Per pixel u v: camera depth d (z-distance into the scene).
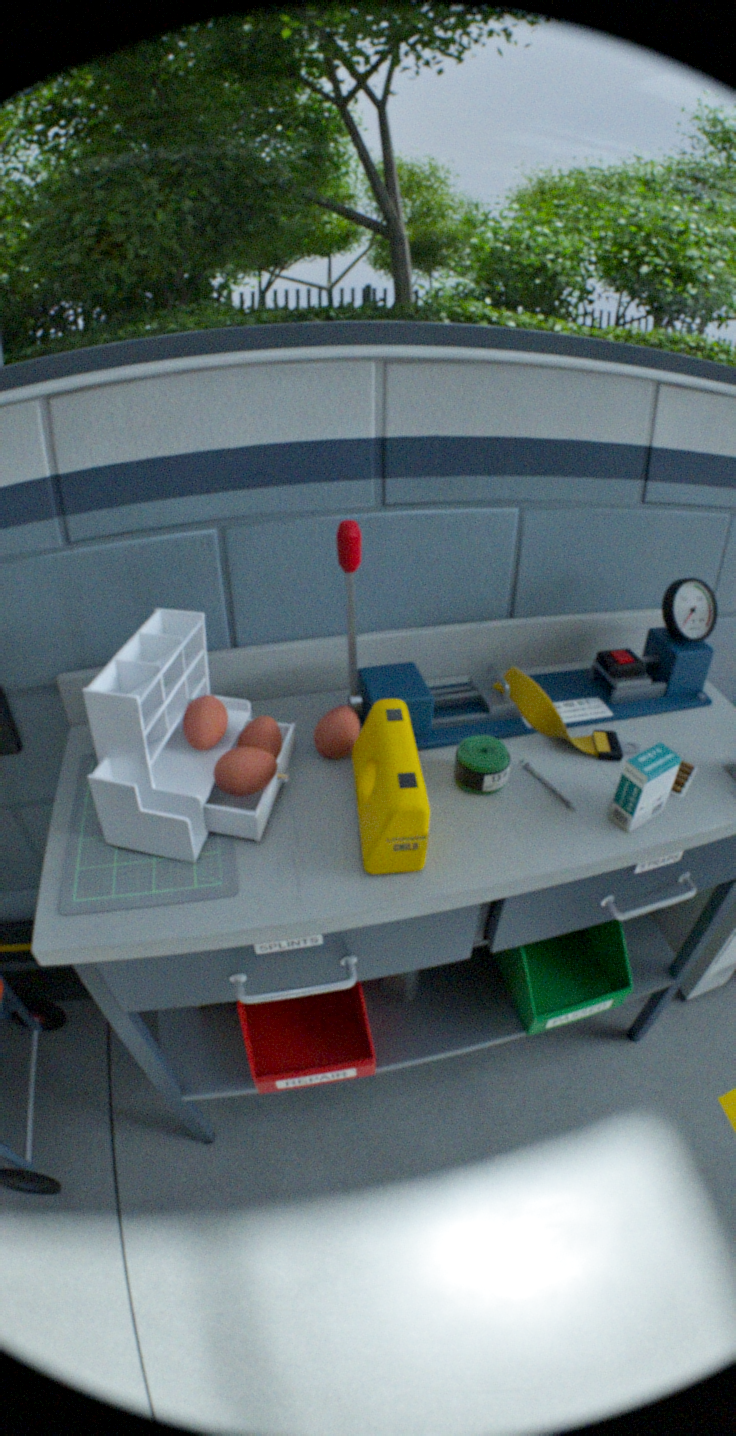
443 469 0.877
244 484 0.824
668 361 0.923
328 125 8.160
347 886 0.715
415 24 2.679
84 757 0.883
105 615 0.880
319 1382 0.708
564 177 21.082
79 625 0.877
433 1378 0.718
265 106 7.990
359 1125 1.206
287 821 0.796
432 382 0.795
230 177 4.531
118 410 0.716
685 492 0.980
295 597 0.944
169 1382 0.668
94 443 0.733
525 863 0.742
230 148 3.924
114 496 0.783
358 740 0.840
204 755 0.806
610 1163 1.097
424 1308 0.854
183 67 4.375
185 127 4.132
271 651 0.961
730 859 0.890
